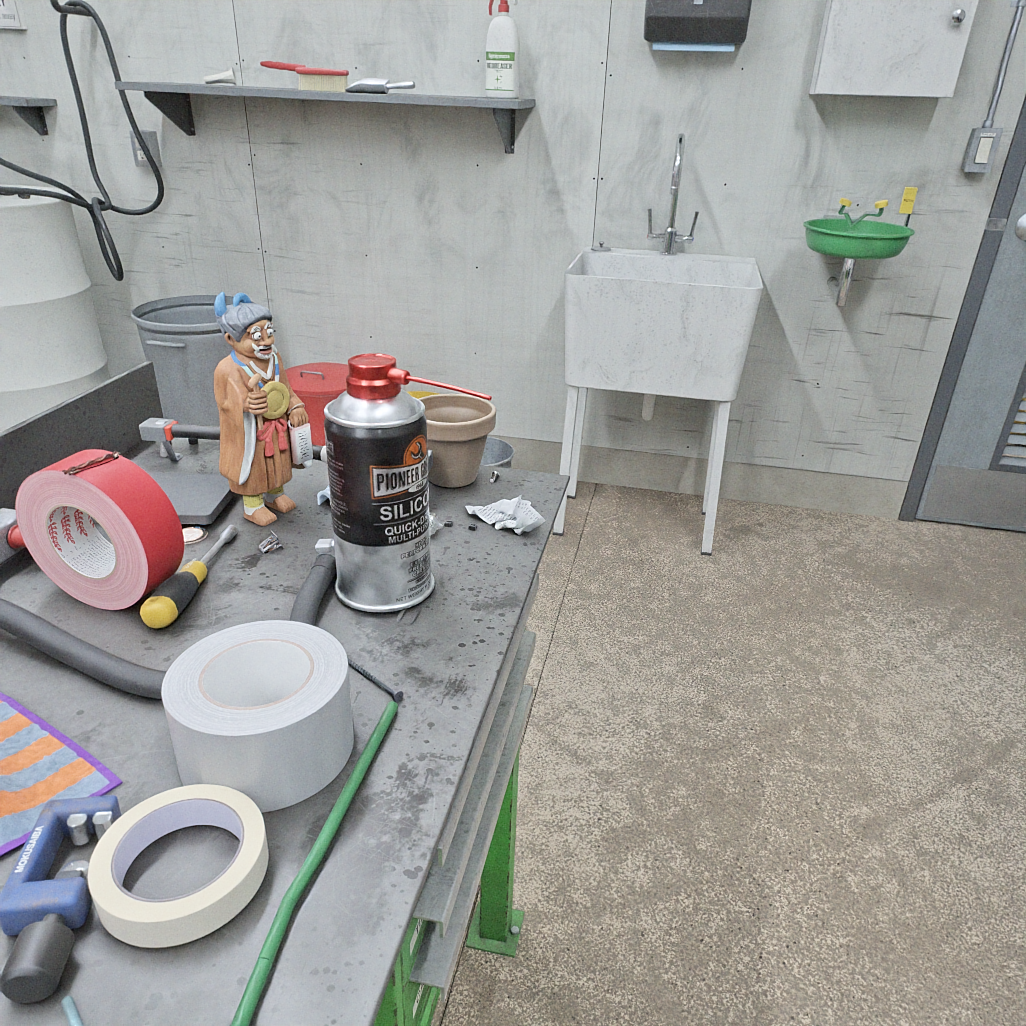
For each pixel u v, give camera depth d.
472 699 0.700
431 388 3.111
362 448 0.727
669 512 2.951
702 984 1.413
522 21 2.485
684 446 3.003
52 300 2.734
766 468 2.977
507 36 2.367
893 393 2.760
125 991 0.473
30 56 2.853
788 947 1.478
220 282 3.093
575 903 1.541
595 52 2.482
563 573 2.564
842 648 2.267
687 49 2.358
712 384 2.405
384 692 0.704
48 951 0.465
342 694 0.603
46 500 0.755
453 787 0.613
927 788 1.825
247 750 0.557
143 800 0.594
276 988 0.477
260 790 0.577
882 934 1.508
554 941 1.472
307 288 3.030
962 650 2.278
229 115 2.799
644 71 2.477
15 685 0.699
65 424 1.008
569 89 2.542
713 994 1.398
